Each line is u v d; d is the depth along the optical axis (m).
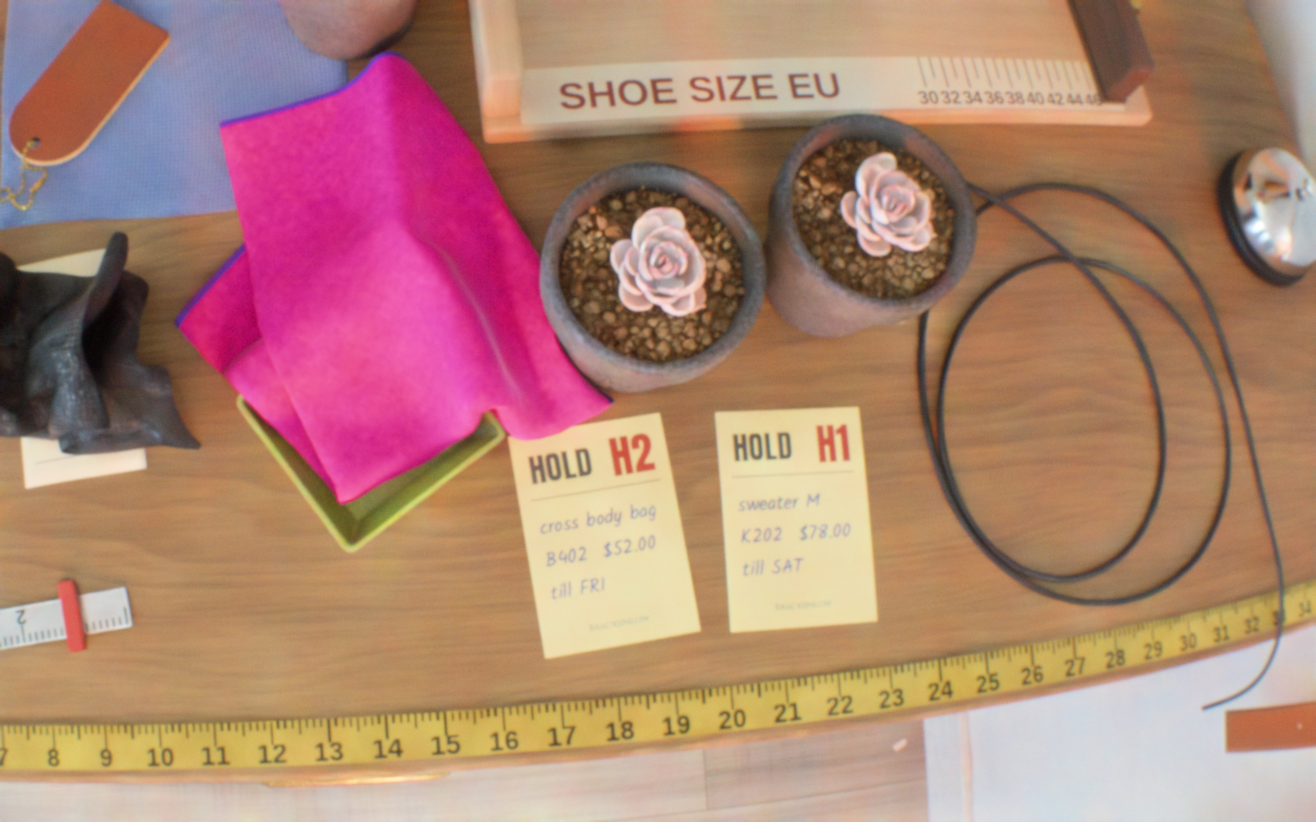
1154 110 0.554
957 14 0.550
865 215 0.444
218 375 0.522
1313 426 0.511
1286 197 0.493
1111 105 0.538
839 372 0.520
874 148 0.468
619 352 0.449
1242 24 0.571
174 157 0.546
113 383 0.490
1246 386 0.517
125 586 0.500
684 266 0.434
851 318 0.459
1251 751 0.599
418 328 0.497
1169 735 0.783
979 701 0.484
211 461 0.513
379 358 0.506
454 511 0.507
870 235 0.443
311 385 0.500
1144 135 0.550
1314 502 0.501
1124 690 0.865
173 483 0.511
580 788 1.295
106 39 0.558
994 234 0.536
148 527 0.506
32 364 0.492
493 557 0.502
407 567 0.502
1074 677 0.484
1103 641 0.487
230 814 1.290
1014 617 0.493
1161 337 0.523
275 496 0.509
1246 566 0.495
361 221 0.517
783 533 0.503
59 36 0.563
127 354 0.481
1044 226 0.537
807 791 1.290
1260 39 0.600
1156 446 0.510
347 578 0.501
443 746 0.483
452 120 0.538
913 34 0.546
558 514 0.506
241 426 0.516
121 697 0.489
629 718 0.484
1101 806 0.889
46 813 1.289
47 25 0.565
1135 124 0.548
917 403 0.516
